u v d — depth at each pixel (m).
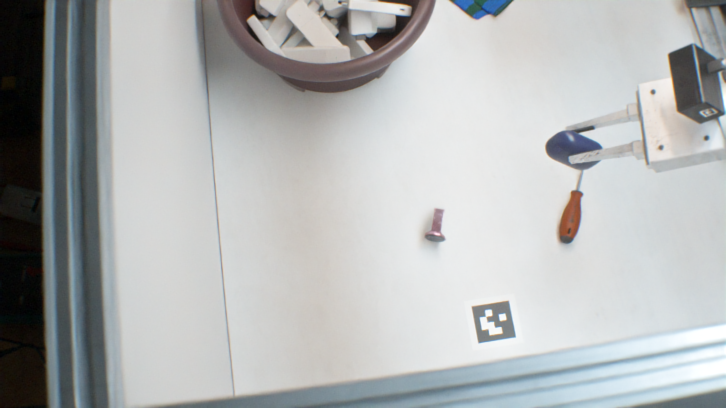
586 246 1.281
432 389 0.483
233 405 0.479
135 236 0.742
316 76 1.210
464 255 1.278
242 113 1.359
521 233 1.289
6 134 1.266
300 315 1.248
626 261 1.272
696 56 0.895
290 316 1.247
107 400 0.480
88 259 0.509
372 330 1.240
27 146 1.281
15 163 1.271
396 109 1.360
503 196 1.309
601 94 1.368
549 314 1.246
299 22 1.285
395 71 1.383
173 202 0.949
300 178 1.321
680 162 0.985
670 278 1.263
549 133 1.345
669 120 0.986
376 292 1.259
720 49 1.360
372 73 1.307
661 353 0.489
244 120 1.355
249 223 1.296
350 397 0.481
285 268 1.272
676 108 0.901
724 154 0.965
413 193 1.312
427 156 1.332
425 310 1.249
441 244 1.284
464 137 1.343
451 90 1.371
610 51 1.396
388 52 1.215
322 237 1.288
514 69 1.384
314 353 1.228
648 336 0.492
